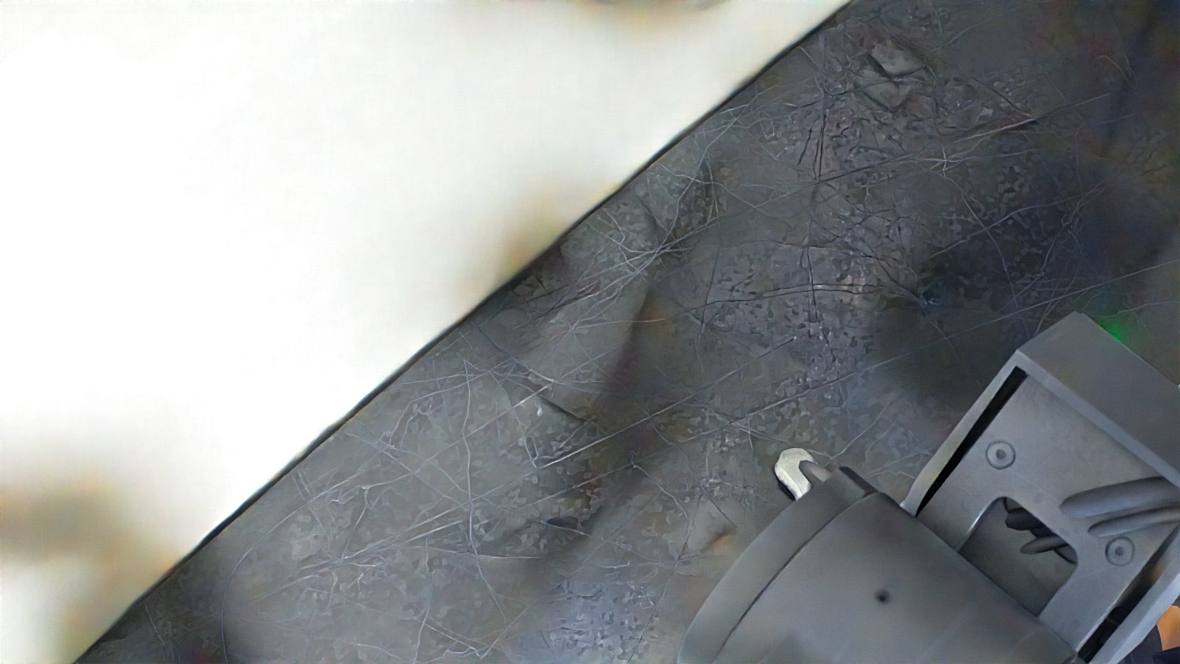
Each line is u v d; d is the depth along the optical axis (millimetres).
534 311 803
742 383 795
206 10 533
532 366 796
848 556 366
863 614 361
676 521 777
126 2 504
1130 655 473
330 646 760
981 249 815
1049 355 398
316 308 709
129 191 569
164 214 592
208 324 660
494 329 801
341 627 762
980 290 809
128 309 615
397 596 766
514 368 796
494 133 713
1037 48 845
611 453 785
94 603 742
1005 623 368
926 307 806
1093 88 839
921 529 381
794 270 810
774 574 368
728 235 815
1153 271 813
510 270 808
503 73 685
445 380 794
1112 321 806
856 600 362
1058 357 398
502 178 743
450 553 772
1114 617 435
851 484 382
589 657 760
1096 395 393
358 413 790
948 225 818
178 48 537
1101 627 443
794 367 797
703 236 815
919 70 841
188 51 541
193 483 735
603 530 775
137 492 707
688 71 793
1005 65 842
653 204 819
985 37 846
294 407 753
